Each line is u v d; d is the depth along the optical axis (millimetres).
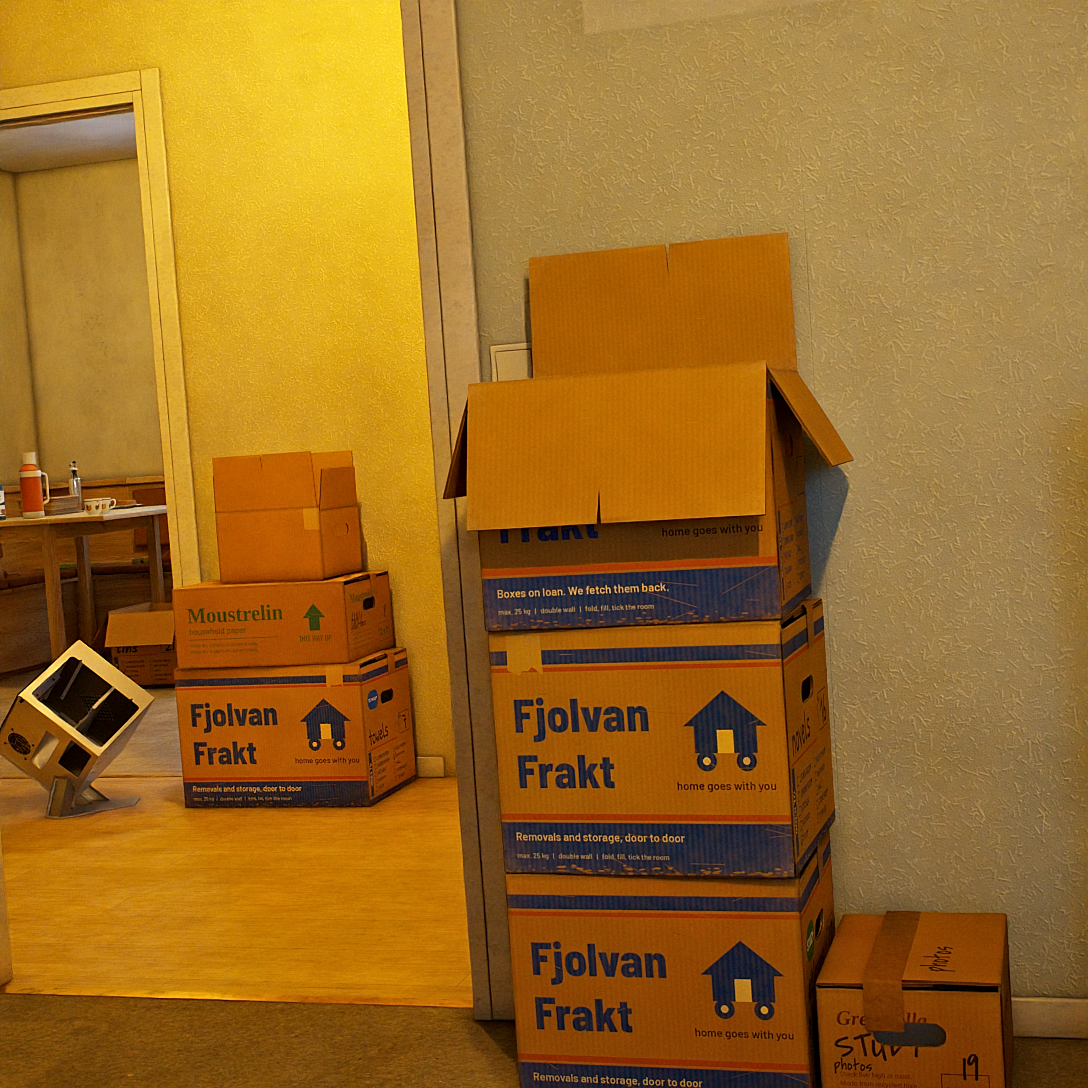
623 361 2581
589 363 2595
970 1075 2206
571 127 2628
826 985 2253
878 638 2558
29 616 8165
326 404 4864
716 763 2252
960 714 2532
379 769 4577
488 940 2760
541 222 2654
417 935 3286
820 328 2545
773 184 2548
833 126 2516
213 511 4992
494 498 2258
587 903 2330
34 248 9066
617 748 2296
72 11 4991
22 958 3316
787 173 2541
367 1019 2819
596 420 2243
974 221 2471
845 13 2499
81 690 4814
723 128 2562
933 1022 2215
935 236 2488
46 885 3893
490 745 2732
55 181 8999
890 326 2516
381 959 3147
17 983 3154
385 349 4800
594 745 2306
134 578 8508
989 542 2501
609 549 2273
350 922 3410
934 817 2555
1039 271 2451
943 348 2497
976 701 2524
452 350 2697
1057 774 2500
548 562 2298
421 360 4772
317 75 4792
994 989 2306
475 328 2684
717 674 2242
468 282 2680
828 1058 2258
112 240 8932
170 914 3566
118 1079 2620
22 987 3121
